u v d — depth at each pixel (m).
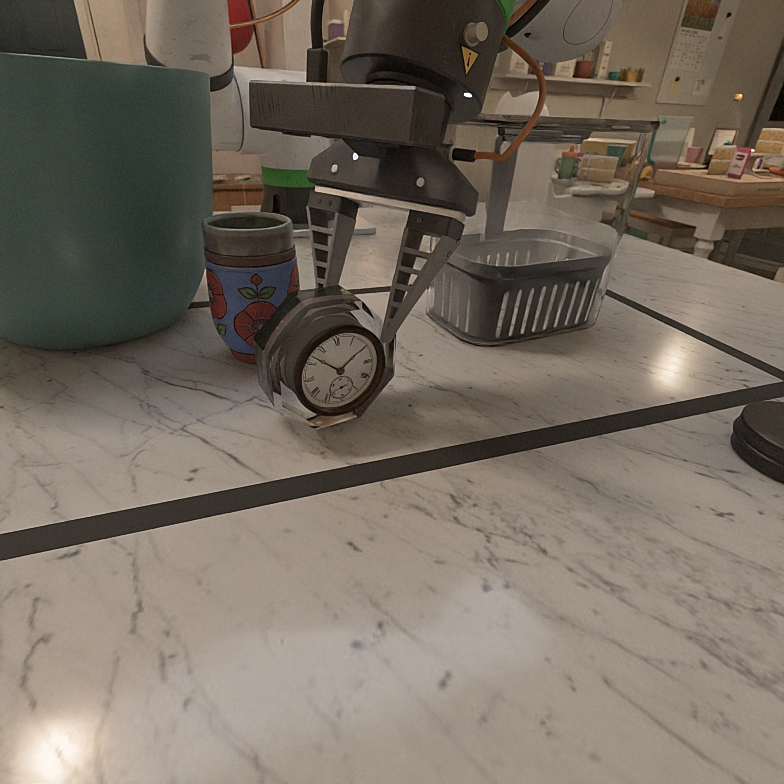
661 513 0.302
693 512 0.304
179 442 0.345
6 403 0.379
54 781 0.173
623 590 0.252
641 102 3.317
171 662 0.211
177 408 0.383
